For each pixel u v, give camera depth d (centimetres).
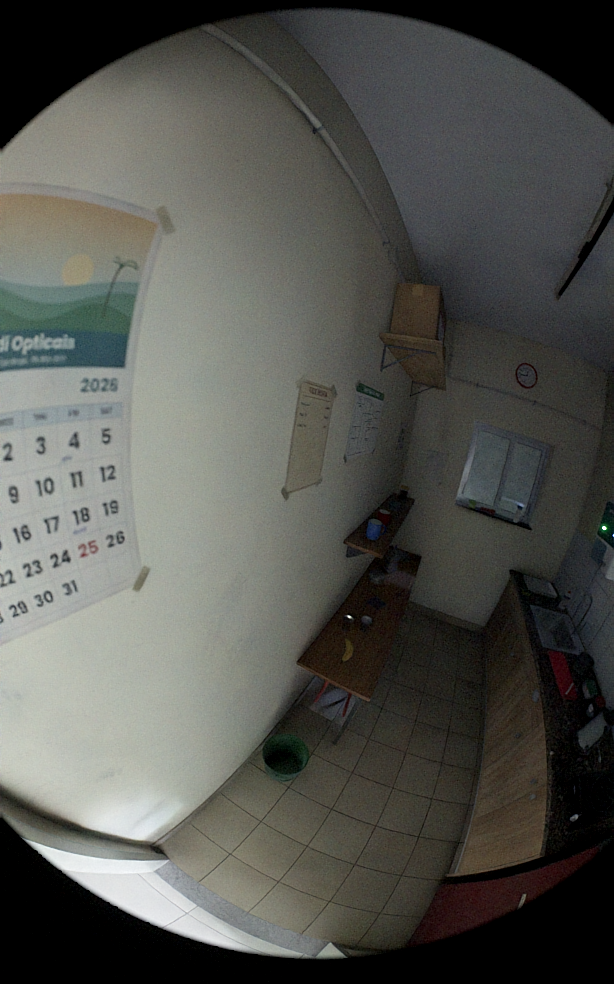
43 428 17.9
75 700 21.5
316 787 92.7
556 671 88.3
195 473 42.3
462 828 50.4
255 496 59.5
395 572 213.3
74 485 23.3
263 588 73.1
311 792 88.9
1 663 10.2
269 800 79.7
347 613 158.3
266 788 87.4
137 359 27.1
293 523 79.5
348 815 74.0
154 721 39.2
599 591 111.0
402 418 191.1
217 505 49.1
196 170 18.8
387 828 63.1
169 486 37.9
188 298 30.2
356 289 74.2
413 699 163.8
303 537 88.6
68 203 7.9
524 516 218.7
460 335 210.5
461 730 129.5
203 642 53.1
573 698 66.5
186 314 31.1
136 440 30.7
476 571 238.4
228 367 42.1
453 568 250.6
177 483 39.3
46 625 19.3
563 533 185.9
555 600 163.1
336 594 152.6
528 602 163.0
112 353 23.5
